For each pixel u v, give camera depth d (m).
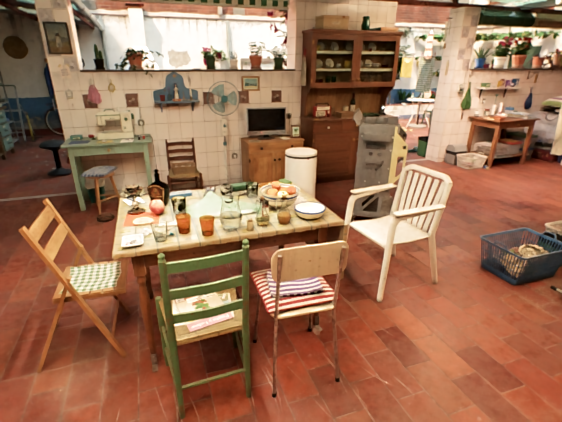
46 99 8.318
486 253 3.191
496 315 2.401
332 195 4.610
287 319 2.361
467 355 2.068
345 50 4.742
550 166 5.940
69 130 4.183
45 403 1.773
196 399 1.795
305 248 1.561
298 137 4.822
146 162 4.146
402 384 1.881
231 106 4.691
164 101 4.272
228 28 8.937
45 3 3.693
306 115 5.060
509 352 2.091
